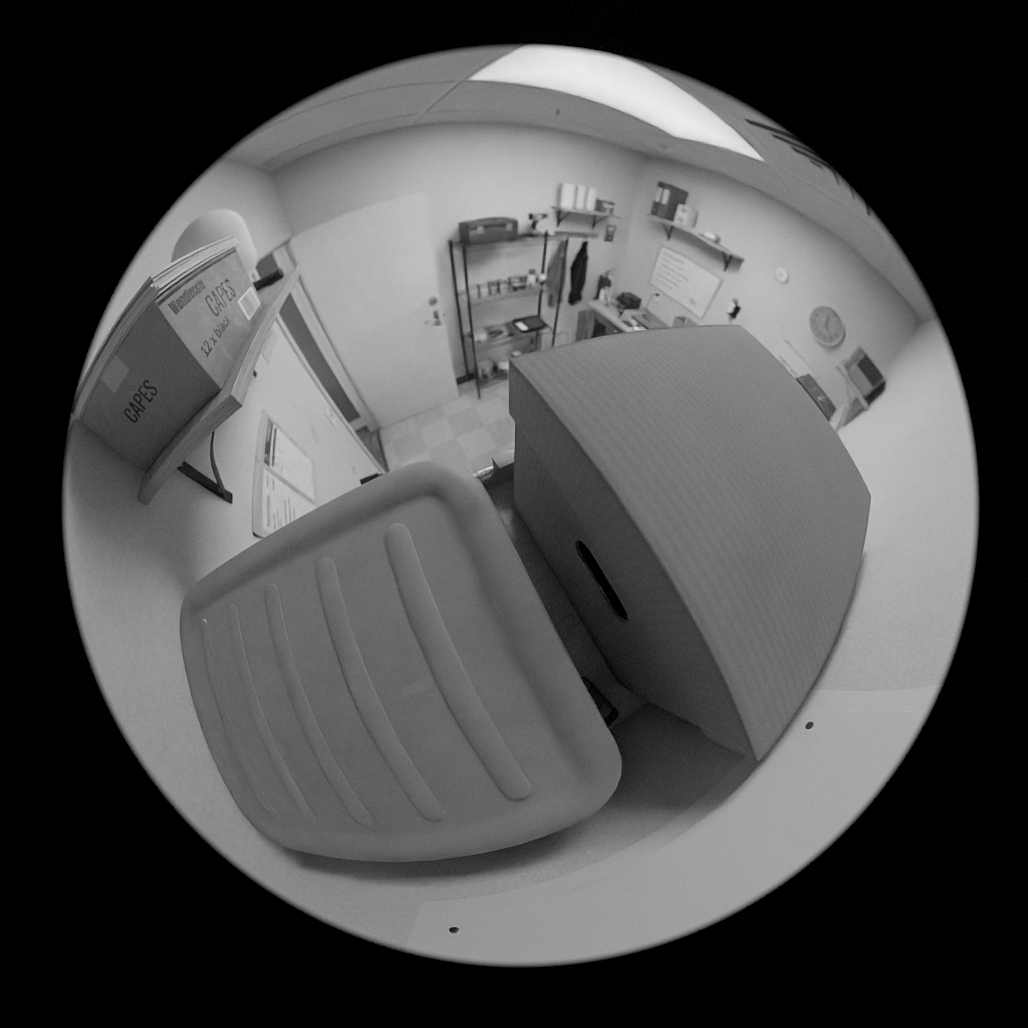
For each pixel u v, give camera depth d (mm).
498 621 147
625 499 131
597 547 193
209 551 234
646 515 128
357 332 1529
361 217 806
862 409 506
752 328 1334
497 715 124
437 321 1799
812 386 537
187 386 114
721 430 156
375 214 833
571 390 160
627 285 2213
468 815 92
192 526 208
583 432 147
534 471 247
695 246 1280
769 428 165
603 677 313
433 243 1328
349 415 2332
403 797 94
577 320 2679
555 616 347
